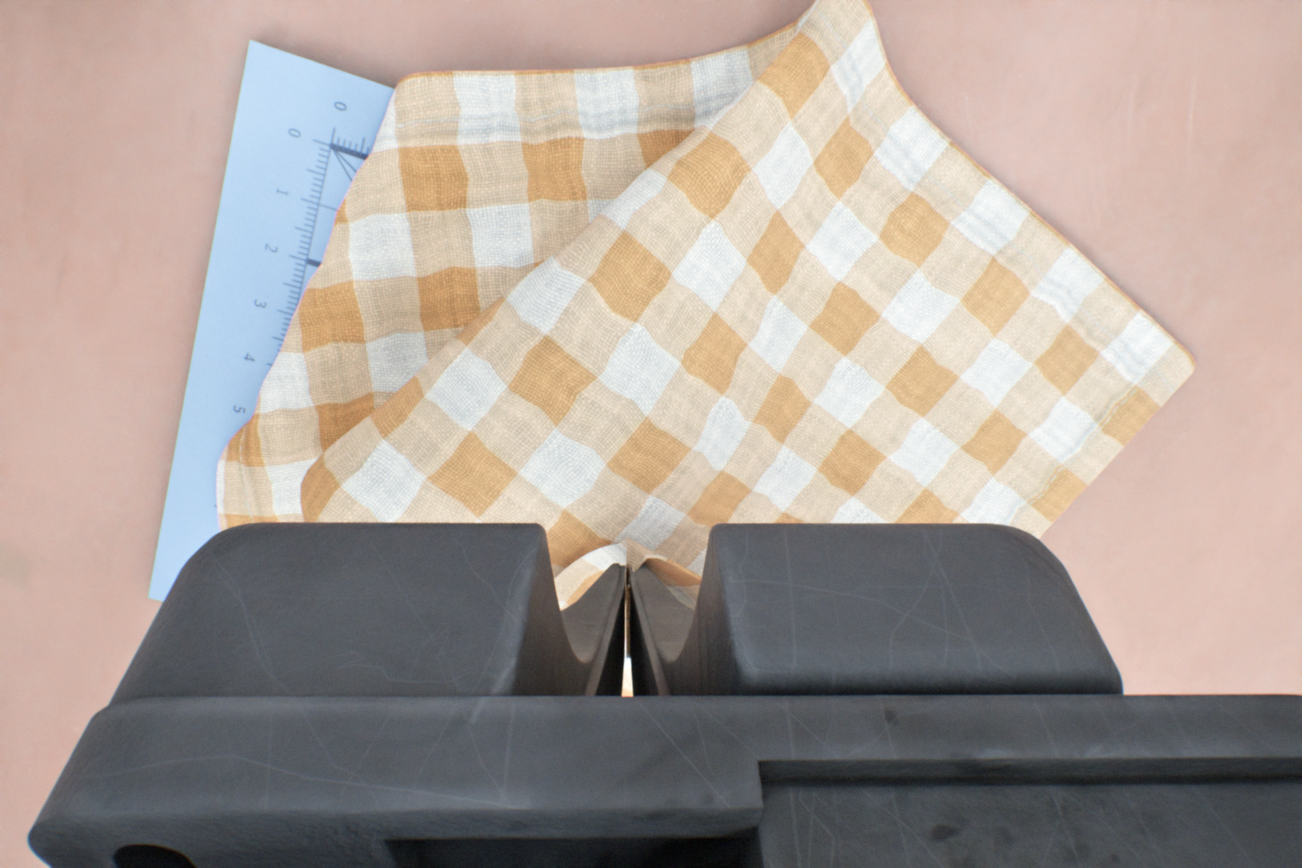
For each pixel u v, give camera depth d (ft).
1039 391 0.646
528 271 0.585
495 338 0.533
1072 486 0.673
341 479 0.539
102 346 0.595
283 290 0.584
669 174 0.513
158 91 0.554
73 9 0.538
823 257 0.593
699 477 0.575
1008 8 0.578
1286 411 0.675
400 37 0.556
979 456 0.653
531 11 0.557
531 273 0.537
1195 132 0.610
